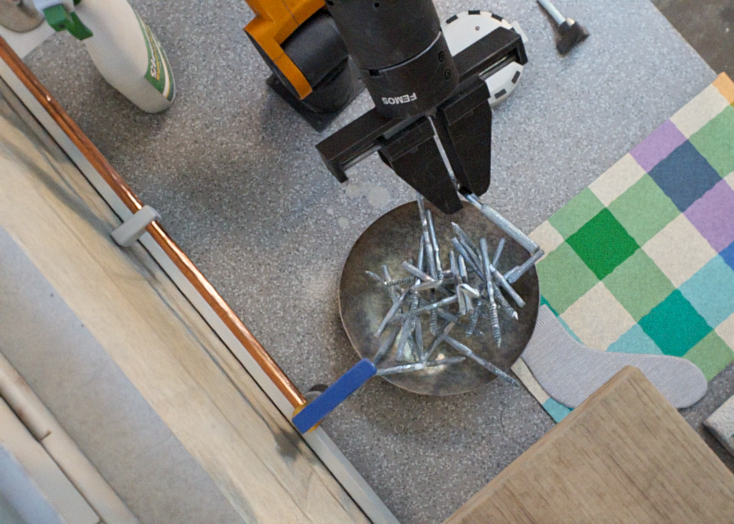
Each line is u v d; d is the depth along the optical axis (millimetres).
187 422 490
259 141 821
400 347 752
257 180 818
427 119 446
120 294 572
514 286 780
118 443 453
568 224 809
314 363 804
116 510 433
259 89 825
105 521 416
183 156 820
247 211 816
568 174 817
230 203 816
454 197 496
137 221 673
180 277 761
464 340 790
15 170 576
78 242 578
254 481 521
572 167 818
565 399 793
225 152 820
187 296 760
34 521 382
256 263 812
